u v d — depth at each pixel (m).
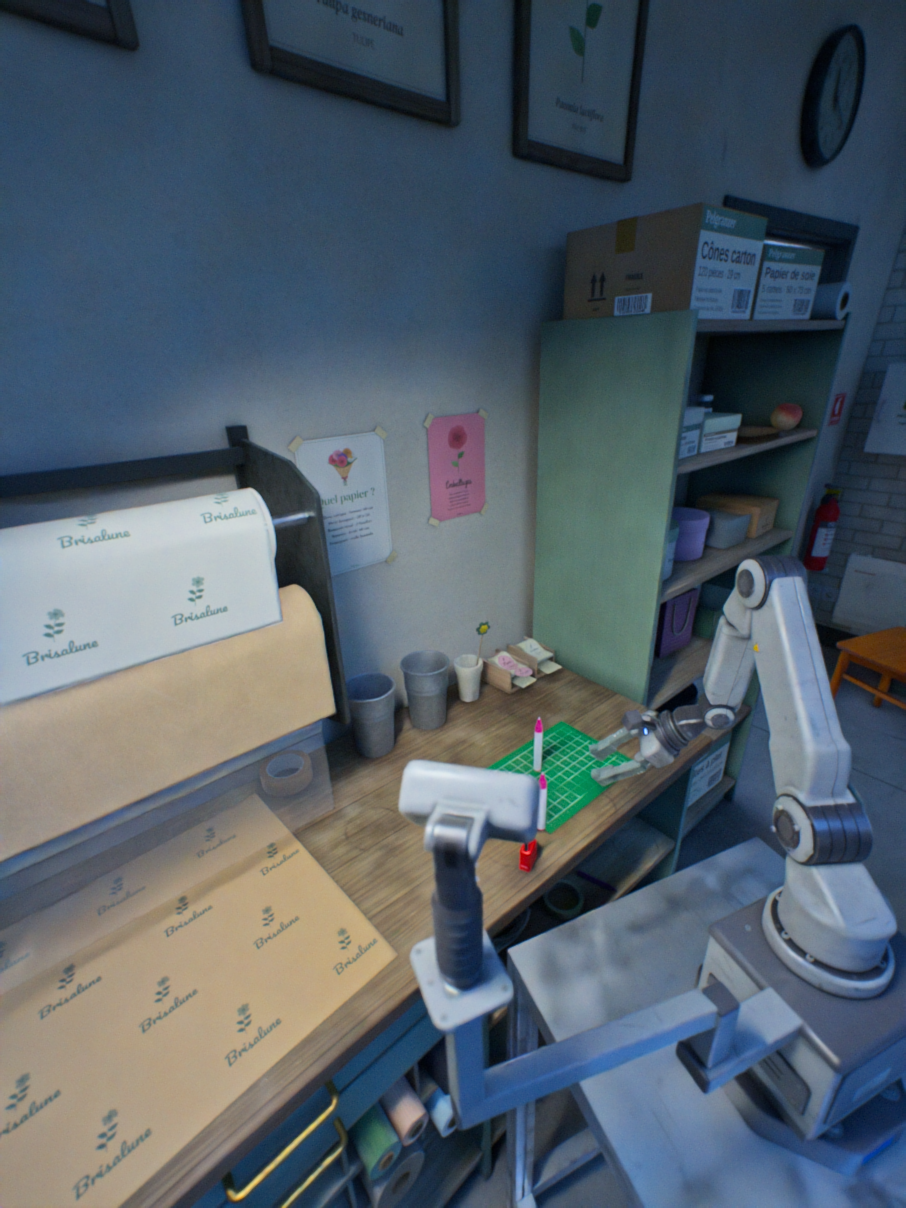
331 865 1.027
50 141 0.774
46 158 0.775
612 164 1.392
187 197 0.883
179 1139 0.680
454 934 0.360
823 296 1.528
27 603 0.647
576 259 1.286
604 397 1.308
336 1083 0.809
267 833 1.100
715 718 0.850
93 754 0.738
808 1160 0.665
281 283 1.007
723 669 0.810
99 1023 0.798
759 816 2.271
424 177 1.118
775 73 1.725
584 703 1.472
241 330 0.989
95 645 0.705
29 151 0.764
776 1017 0.599
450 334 1.269
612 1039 0.503
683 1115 0.700
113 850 1.075
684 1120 0.696
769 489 1.861
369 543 1.300
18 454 0.846
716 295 1.197
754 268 1.269
